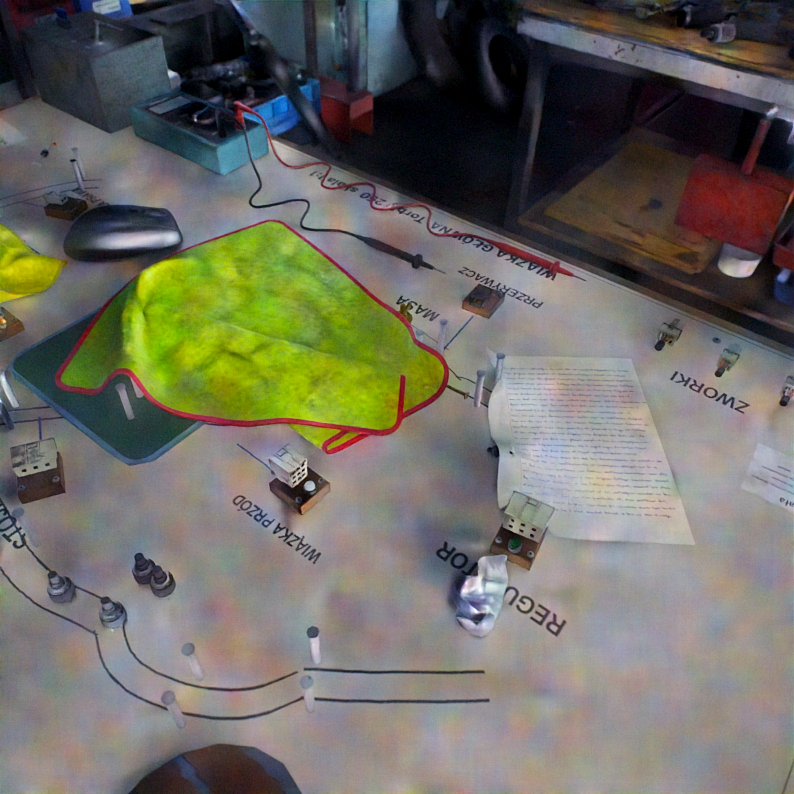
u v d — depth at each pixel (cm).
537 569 51.4
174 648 46.5
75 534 52.6
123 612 46.8
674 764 42.2
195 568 50.8
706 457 59.5
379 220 85.1
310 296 73.1
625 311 73.6
